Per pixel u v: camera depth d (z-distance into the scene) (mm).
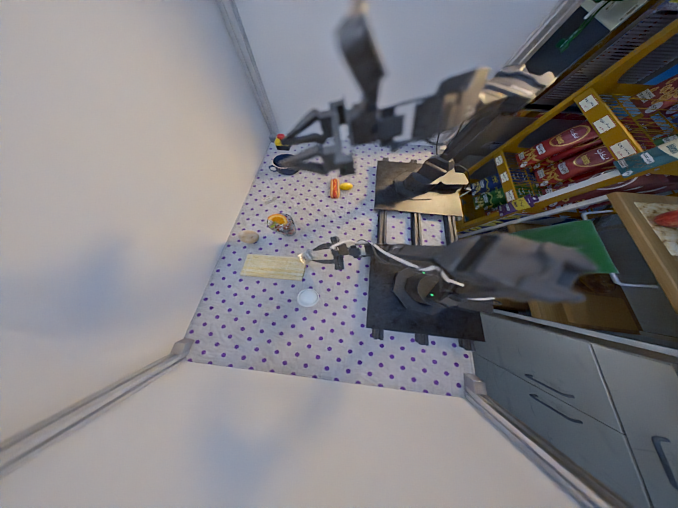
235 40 517
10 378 233
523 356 732
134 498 213
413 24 467
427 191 685
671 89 562
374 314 523
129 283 356
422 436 339
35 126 220
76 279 279
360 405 403
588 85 645
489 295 272
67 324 278
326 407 387
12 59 198
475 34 473
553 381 630
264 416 347
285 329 538
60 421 269
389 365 499
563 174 804
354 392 445
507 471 290
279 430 321
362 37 114
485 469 290
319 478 253
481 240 243
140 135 331
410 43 505
